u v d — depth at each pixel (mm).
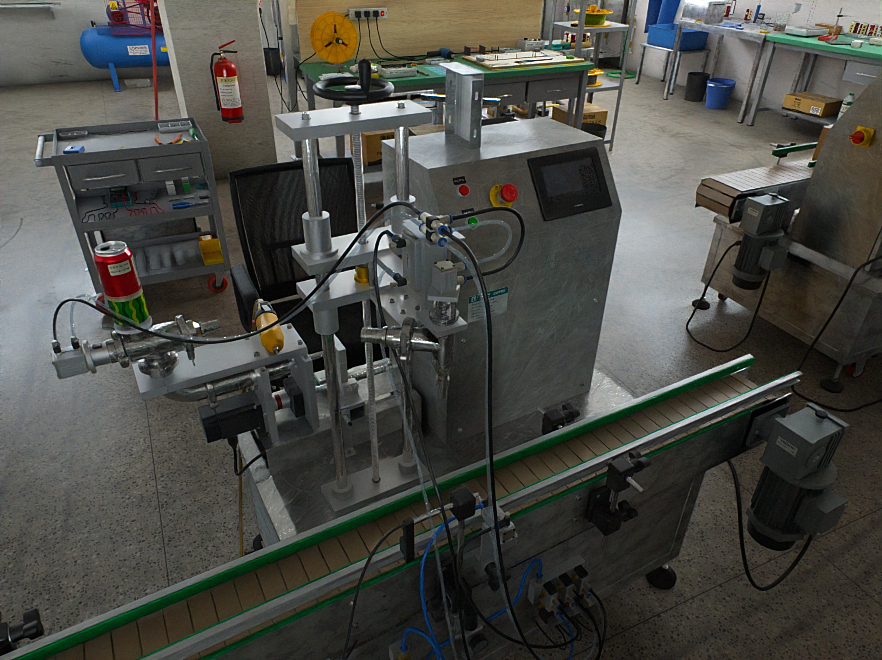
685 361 2913
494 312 1520
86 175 2798
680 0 7573
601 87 5215
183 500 2176
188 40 4267
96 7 7127
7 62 7039
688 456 1481
